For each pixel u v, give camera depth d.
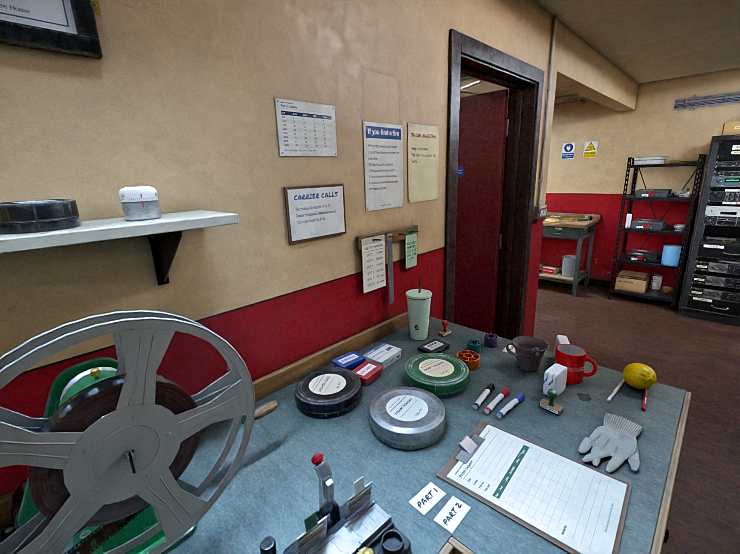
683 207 3.996
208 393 0.616
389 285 1.407
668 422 0.913
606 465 0.790
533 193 2.317
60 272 0.707
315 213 1.115
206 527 0.682
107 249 0.756
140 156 0.772
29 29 0.611
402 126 1.346
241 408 0.620
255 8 0.897
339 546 0.604
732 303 3.451
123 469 0.501
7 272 0.654
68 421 0.450
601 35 2.495
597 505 0.693
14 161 0.638
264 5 0.912
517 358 1.182
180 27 0.788
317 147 1.089
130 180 0.766
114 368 0.656
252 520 0.692
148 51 0.753
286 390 1.108
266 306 1.052
